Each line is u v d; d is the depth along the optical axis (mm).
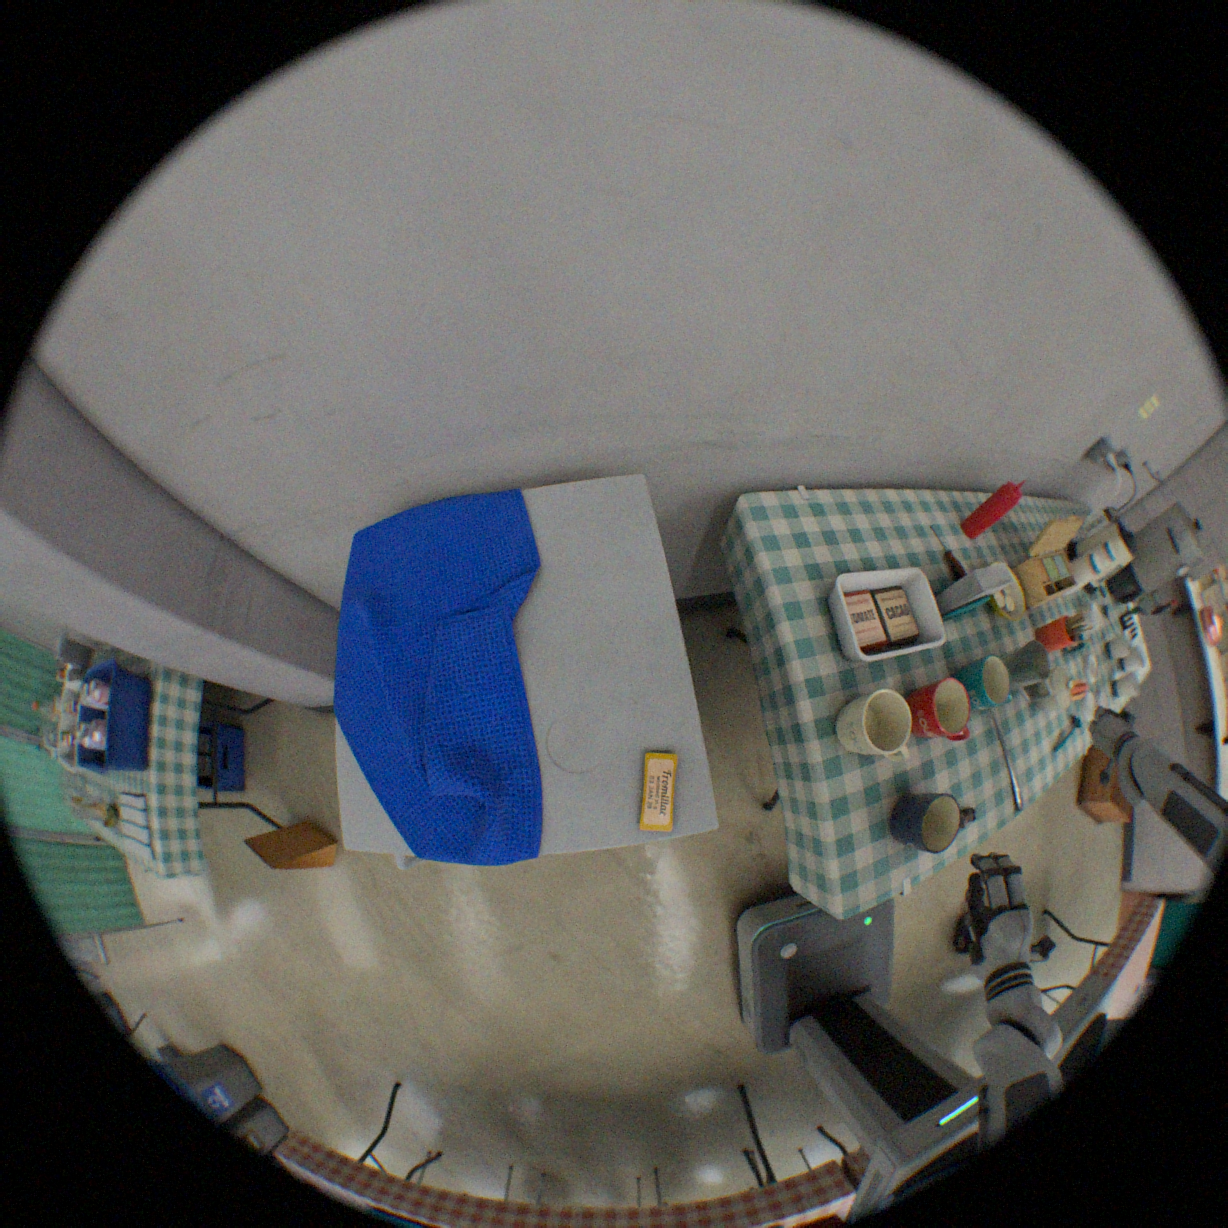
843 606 504
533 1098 643
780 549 606
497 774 388
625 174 194
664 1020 824
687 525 846
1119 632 528
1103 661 501
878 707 485
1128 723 221
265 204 99
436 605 466
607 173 192
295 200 115
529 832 368
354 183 131
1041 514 673
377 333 306
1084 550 557
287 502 503
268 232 129
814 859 474
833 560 599
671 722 415
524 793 385
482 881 1027
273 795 1082
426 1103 558
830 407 524
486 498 525
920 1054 281
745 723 1216
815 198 202
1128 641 436
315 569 716
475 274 277
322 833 1037
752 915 866
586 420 520
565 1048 770
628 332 386
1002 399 443
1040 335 268
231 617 522
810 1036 519
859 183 168
